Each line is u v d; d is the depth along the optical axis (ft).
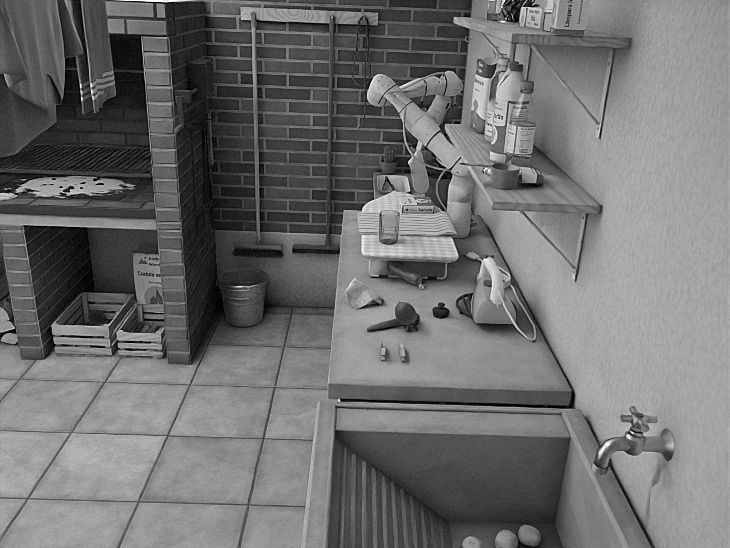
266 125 12.020
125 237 12.794
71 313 11.752
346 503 4.353
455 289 7.140
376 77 8.441
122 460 8.844
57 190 10.742
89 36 7.012
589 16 5.396
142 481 8.488
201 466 8.795
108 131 11.861
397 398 5.399
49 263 11.178
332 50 11.381
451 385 5.380
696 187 3.599
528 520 5.138
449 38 11.477
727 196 3.296
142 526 7.785
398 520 4.647
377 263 7.739
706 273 3.467
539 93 6.820
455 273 7.552
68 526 7.741
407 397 5.396
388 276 7.337
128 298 12.184
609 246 4.800
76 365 10.978
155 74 9.397
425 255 7.068
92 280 13.066
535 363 5.757
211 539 7.642
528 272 6.994
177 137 9.849
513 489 5.028
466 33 11.441
